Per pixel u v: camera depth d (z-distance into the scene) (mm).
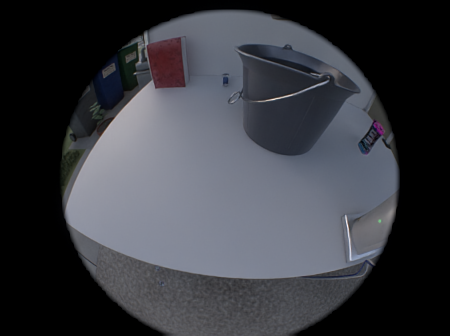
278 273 233
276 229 279
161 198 304
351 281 746
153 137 405
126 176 330
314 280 805
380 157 425
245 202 308
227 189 323
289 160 375
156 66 497
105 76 1401
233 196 315
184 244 257
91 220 257
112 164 349
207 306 722
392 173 384
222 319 672
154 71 518
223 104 505
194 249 253
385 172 381
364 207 304
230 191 321
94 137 1525
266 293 778
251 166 359
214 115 465
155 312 647
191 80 635
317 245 259
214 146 389
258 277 229
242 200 311
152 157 364
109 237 245
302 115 261
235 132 422
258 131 358
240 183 332
